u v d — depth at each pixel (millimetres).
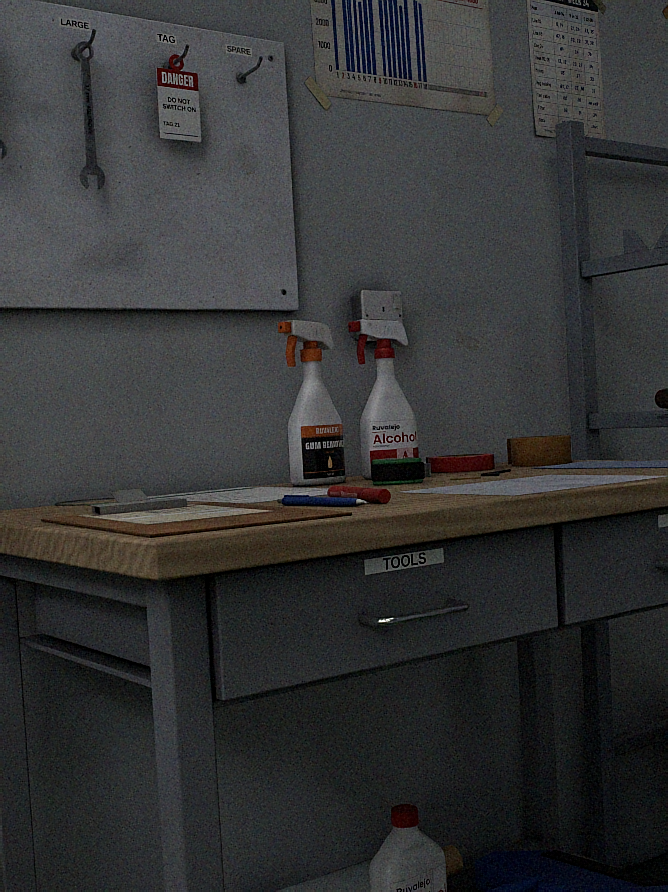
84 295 1689
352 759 1994
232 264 1838
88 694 1707
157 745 1126
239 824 1859
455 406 2141
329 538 1154
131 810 1747
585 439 2221
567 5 2329
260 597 1137
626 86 2435
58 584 1324
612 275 2403
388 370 1826
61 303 1668
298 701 1929
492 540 1322
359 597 1209
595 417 2207
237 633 1121
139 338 1762
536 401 2267
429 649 1265
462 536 1262
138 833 1753
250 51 1860
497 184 2210
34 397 1662
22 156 1634
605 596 1435
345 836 1984
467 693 2153
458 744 2139
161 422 1783
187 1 1815
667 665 2499
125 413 1747
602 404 2381
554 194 2302
